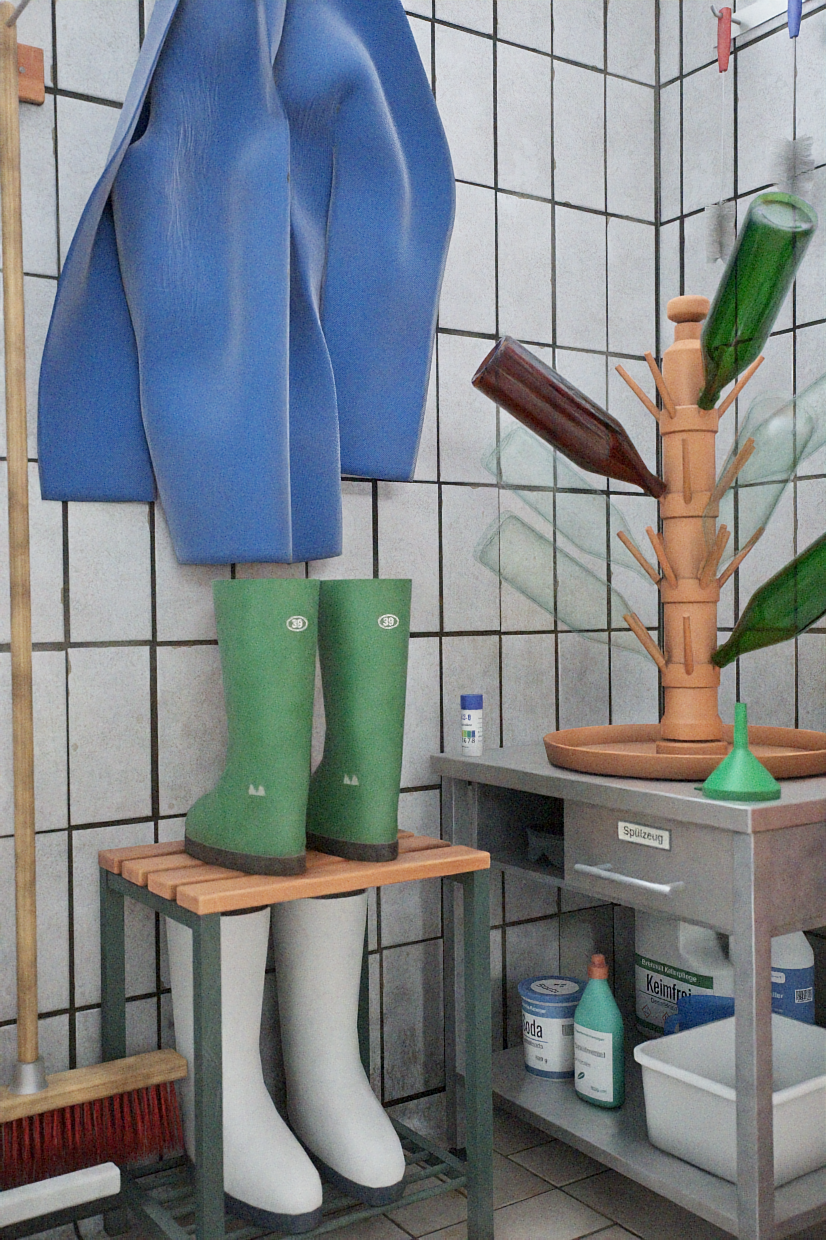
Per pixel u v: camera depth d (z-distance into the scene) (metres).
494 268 2.097
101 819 1.725
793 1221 1.443
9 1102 1.499
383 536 1.979
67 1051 1.702
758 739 1.928
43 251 1.675
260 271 1.665
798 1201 1.477
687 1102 1.568
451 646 2.054
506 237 2.111
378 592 1.575
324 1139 1.662
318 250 1.776
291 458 1.748
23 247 1.661
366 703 1.583
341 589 1.582
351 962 1.720
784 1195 1.492
